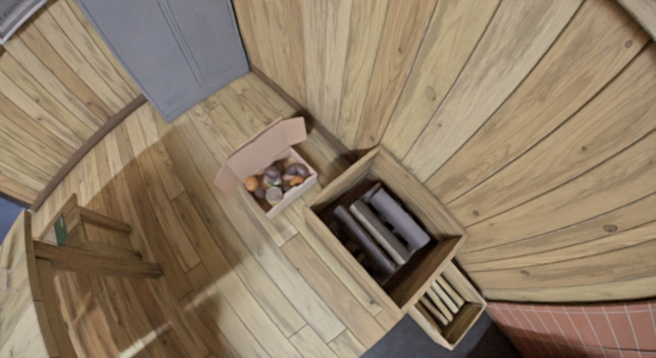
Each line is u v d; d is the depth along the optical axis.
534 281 0.498
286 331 0.854
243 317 0.874
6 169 0.661
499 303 0.698
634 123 0.122
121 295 0.871
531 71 0.262
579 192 0.276
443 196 0.717
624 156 0.158
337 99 0.886
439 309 0.853
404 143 0.728
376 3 0.434
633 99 0.110
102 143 1.265
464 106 0.445
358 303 0.901
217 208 1.072
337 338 0.842
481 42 0.311
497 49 0.293
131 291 0.886
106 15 0.550
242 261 0.974
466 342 0.791
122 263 0.681
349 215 0.866
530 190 0.397
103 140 1.276
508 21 0.239
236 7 0.976
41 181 0.983
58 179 1.116
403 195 0.902
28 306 0.200
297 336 0.846
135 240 0.995
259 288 0.928
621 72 0.112
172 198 1.093
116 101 1.204
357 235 0.820
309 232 1.028
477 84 0.380
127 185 1.124
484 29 0.289
